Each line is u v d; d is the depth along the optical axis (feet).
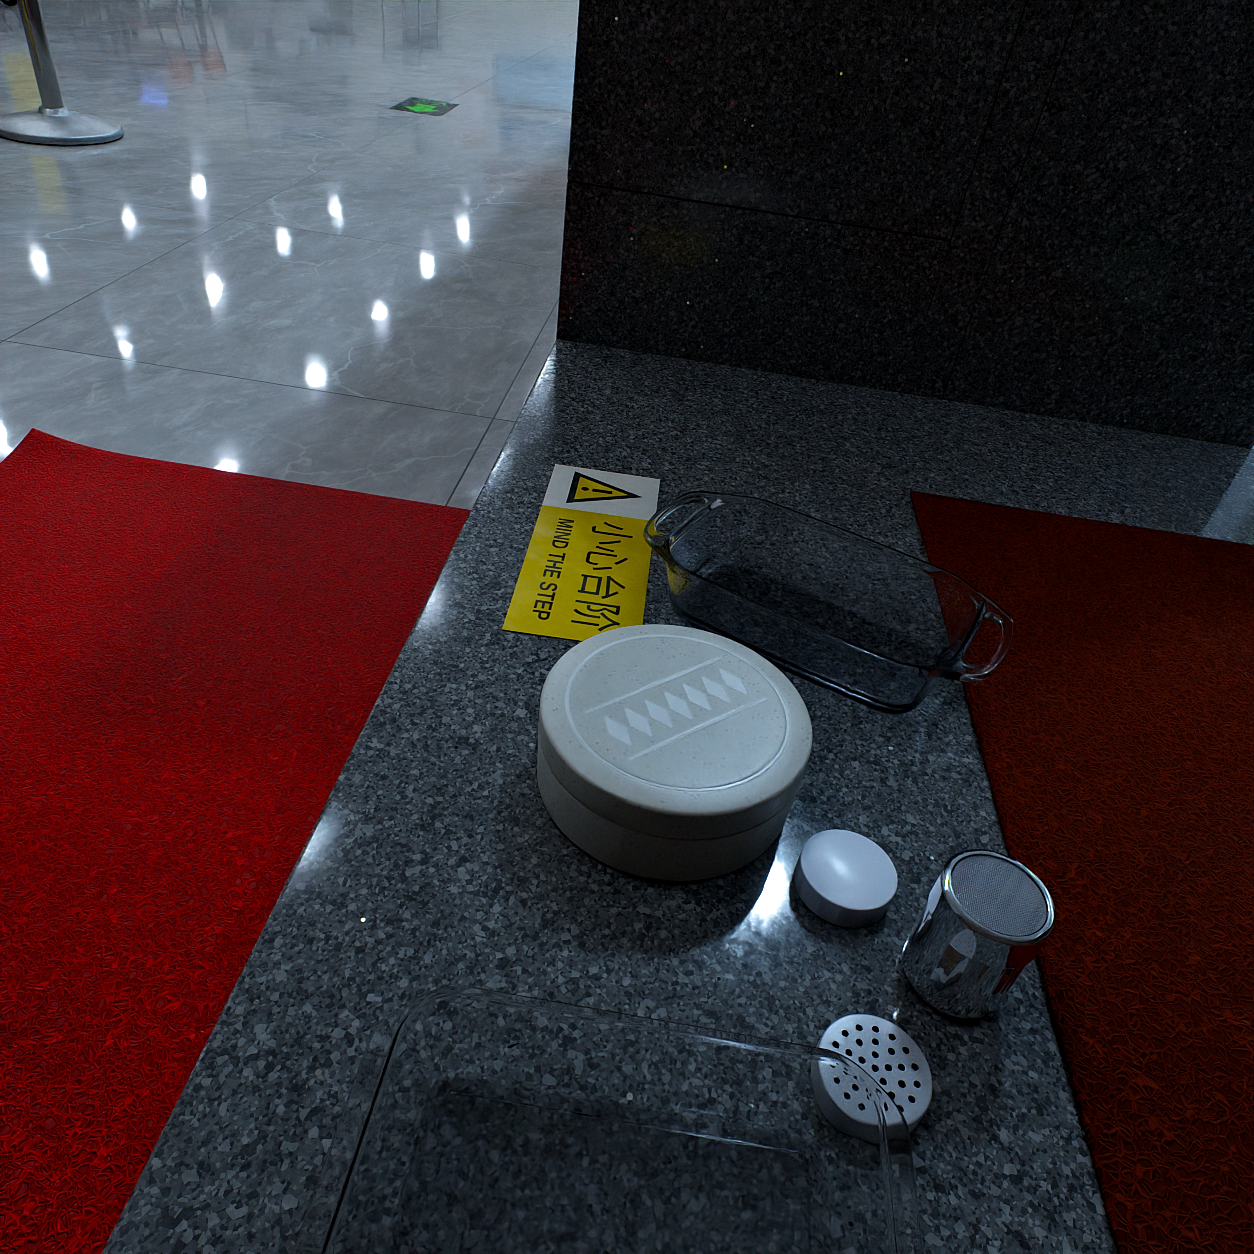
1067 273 3.478
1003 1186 1.369
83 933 2.253
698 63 3.196
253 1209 1.231
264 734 2.838
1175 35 3.004
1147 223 3.346
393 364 5.166
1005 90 3.147
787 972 1.610
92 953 2.215
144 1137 1.915
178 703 2.898
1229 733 2.255
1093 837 1.927
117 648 3.053
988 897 1.485
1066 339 3.625
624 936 1.628
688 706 1.808
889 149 3.292
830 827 1.887
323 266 6.304
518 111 11.774
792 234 3.501
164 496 3.811
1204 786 2.093
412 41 15.779
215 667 3.045
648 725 1.752
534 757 1.942
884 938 1.690
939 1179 1.366
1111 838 1.931
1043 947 1.693
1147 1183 1.380
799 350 3.767
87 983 2.155
